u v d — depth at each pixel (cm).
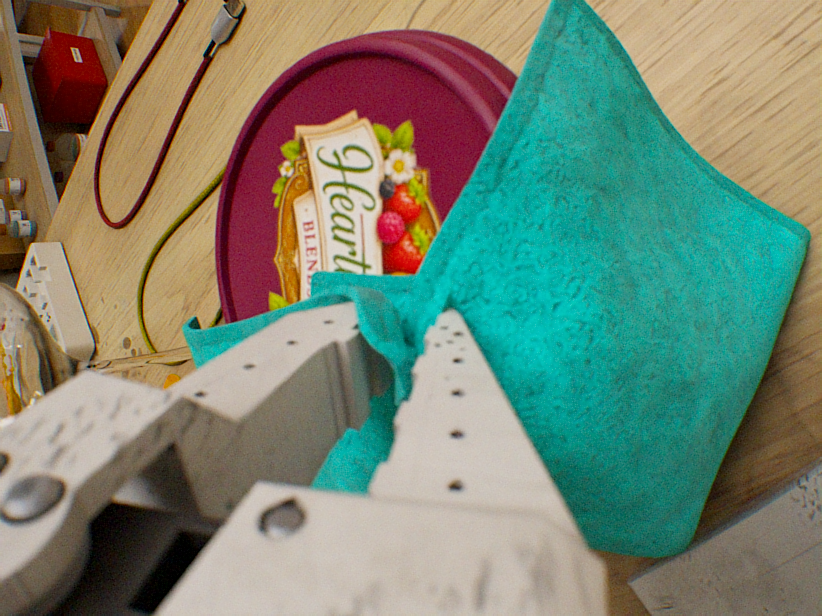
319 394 9.6
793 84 16.8
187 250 38.7
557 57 12.2
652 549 14.6
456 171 12.1
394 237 13.3
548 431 10.8
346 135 13.9
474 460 6.6
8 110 154.4
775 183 17.6
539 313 10.7
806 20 16.3
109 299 47.2
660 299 12.3
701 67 18.6
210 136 35.9
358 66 13.4
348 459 13.4
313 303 12.7
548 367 10.7
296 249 15.4
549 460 10.9
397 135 12.9
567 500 12.2
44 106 182.1
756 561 18.0
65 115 184.5
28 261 51.8
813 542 16.8
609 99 13.2
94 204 47.5
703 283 14.2
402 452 6.8
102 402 6.2
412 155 12.7
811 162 16.9
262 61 32.2
